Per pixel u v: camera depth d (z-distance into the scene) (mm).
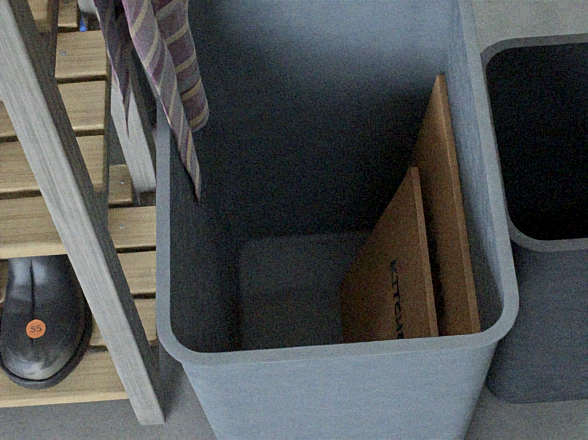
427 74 1342
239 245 1586
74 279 1486
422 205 1318
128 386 1419
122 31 1197
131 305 1315
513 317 1018
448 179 1251
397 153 1467
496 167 1092
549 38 1262
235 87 1352
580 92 1325
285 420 1154
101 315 1267
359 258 1488
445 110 1280
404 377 1077
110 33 1074
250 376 1054
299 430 1181
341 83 1356
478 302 1162
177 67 1187
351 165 1482
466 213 1207
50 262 1462
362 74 1345
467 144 1180
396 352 1008
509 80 1302
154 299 1522
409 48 1315
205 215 1320
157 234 1073
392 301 1360
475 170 1142
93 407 1535
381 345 1011
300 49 1307
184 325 1105
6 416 1534
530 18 1811
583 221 1537
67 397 1463
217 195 1444
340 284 1553
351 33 1290
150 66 1049
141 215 1584
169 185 1098
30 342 1439
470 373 1082
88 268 1183
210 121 1380
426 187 1352
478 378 1106
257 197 1526
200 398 1127
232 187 1495
